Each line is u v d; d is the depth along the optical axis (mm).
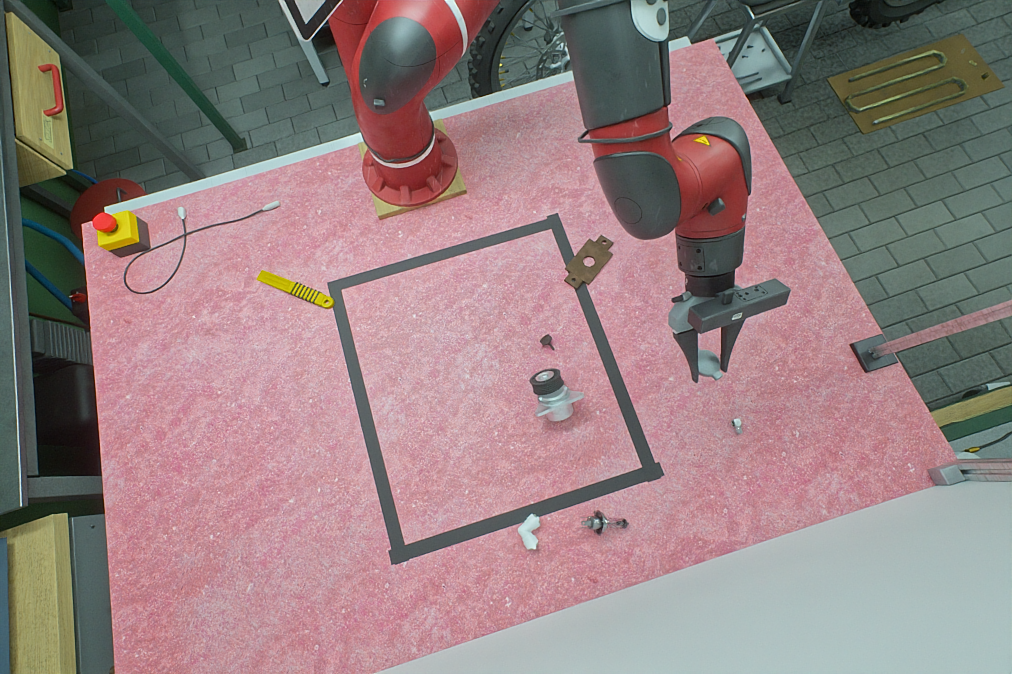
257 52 2177
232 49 2187
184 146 2054
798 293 898
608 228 952
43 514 1416
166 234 996
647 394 860
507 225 964
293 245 975
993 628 386
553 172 993
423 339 907
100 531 961
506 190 986
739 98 1021
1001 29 2014
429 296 930
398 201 960
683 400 854
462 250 954
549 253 943
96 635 887
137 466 867
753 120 1005
